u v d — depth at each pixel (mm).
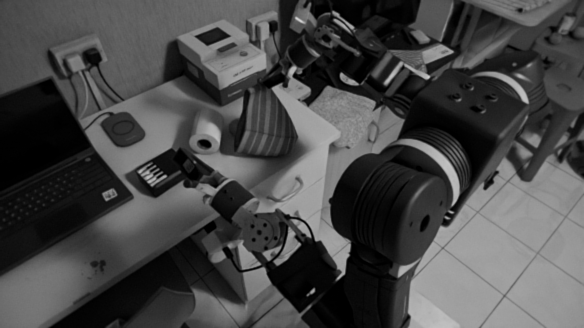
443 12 1915
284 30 1557
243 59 1155
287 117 990
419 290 1592
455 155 423
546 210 1877
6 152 905
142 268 1141
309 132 1123
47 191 943
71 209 907
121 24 1101
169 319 846
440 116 440
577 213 1868
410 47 1825
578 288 1609
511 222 1827
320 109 1437
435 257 1696
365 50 743
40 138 942
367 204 388
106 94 1193
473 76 530
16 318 752
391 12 1685
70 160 1003
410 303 1070
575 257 1707
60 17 986
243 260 1247
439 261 1683
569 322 1514
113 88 1198
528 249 1730
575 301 1571
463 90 459
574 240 1766
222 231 574
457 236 1770
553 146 1835
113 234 883
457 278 1631
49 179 968
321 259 519
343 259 1682
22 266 826
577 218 1848
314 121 1156
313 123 1150
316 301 526
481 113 431
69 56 1011
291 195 1117
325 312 497
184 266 1648
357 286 449
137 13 1114
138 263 842
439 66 1738
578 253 1721
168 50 1252
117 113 1150
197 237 1600
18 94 881
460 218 1838
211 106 1196
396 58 752
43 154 958
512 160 2100
